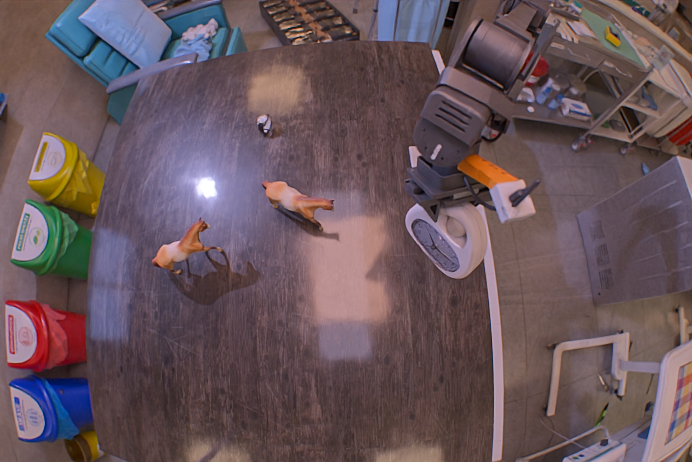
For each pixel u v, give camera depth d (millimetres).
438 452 603
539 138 1704
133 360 664
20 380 700
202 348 683
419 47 976
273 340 693
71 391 1013
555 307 1391
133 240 767
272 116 878
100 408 608
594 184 1612
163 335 690
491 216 1544
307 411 642
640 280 1001
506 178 259
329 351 686
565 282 1429
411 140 848
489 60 229
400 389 657
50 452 787
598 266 1350
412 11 1239
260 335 696
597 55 875
